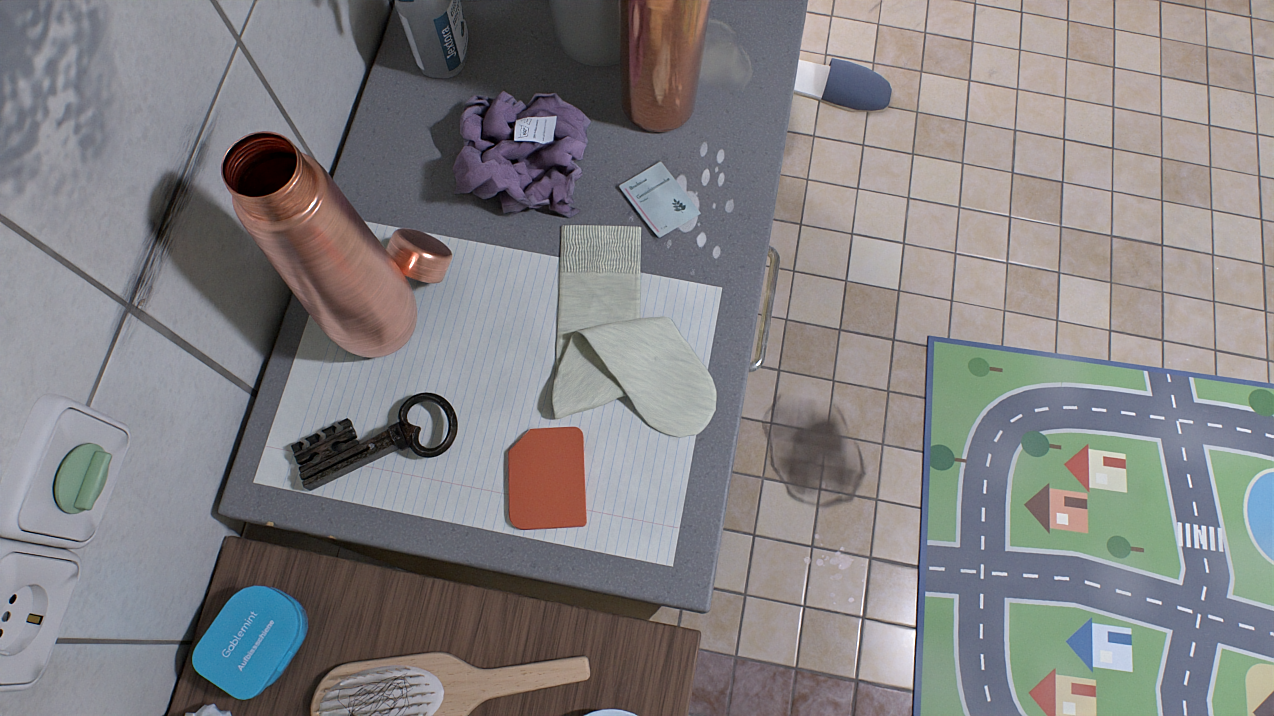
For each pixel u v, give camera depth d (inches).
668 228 29.22
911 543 59.14
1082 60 72.21
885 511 59.79
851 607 57.70
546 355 27.84
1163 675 56.62
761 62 31.64
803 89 69.97
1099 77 71.68
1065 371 63.18
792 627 57.20
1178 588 58.44
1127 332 64.51
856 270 65.50
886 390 62.61
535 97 29.96
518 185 28.35
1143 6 74.17
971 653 56.78
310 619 26.63
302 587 26.92
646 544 26.04
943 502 59.90
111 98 18.70
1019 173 68.61
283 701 25.86
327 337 27.84
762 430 61.38
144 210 20.56
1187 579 58.64
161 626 24.83
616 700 26.13
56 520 18.73
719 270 28.97
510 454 26.58
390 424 26.99
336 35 28.74
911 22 72.91
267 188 21.05
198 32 21.30
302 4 26.11
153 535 23.57
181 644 26.21
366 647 26.41
